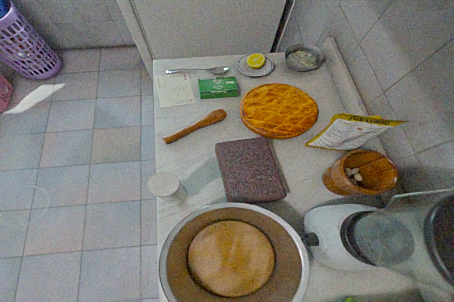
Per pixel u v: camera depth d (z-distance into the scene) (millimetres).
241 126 707
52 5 1602
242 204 509
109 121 1705
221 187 631
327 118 720
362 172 597
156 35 1109
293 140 689
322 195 624
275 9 1026
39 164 1570
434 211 262
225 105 737
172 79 776
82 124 1694
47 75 1828
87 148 1618
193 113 725
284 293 466
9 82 1842
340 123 528
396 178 514
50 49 1849
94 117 1719
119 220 1426
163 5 963
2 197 1479
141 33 1093
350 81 704
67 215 1437
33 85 1831
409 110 530
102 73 1883
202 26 1081
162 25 1058
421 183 523
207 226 575
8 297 1263
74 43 1935
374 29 602
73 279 1299
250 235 567
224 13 1024
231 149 612
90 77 1865
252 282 529
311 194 625
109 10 1674
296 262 480
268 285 517
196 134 695
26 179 1527
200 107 734
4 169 1554
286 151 675
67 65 1914
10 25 1416
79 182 1521
